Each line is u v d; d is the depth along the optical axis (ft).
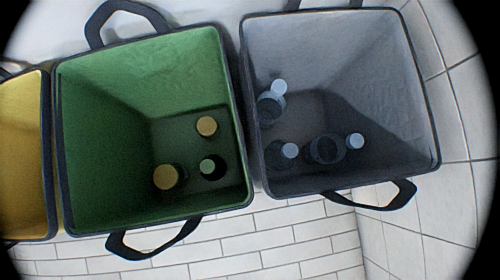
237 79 2.319
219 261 2.368
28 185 1.849
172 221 1.042
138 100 1.953
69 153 1.172
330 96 2.359
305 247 2.391
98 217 1.322
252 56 1.613
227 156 2.481
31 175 1.907
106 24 1.181
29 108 1.602
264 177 1.070
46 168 1.081
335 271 2.367
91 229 1.157
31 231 1.286
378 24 1.342
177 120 2.524
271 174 2.462
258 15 1.169
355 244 2.396
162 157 2.474
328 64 1.914
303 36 1.421
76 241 2.373
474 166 0.970
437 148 1.096
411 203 1.516
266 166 2.040
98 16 1.000
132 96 1.848
